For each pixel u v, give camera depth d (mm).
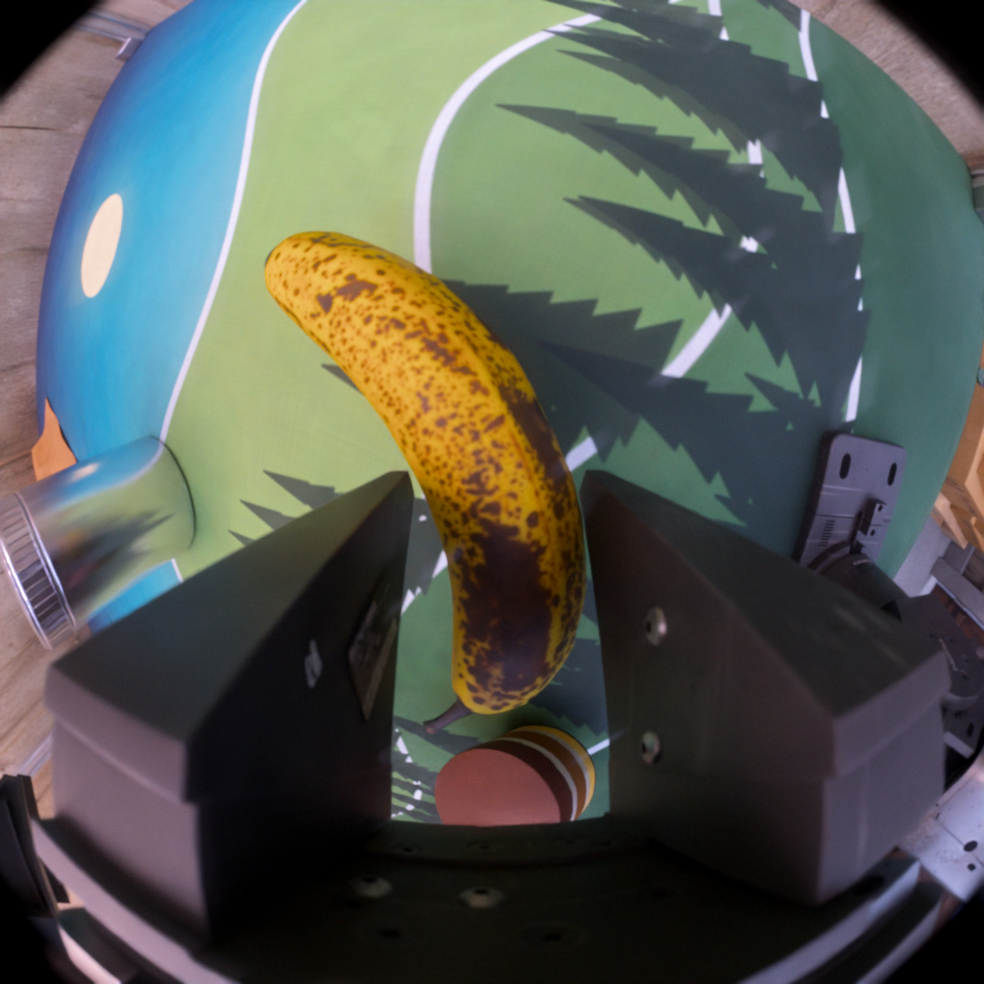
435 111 119
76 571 124
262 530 225
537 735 213
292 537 55
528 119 116
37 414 272
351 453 192
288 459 201
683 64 82
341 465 196
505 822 162
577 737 246
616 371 156
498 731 256
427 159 131
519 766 173
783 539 166
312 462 199
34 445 282
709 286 133
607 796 280
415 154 130
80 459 263
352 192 141
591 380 160
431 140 126
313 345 174
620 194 125
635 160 116
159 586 290
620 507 74
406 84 112
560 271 144
